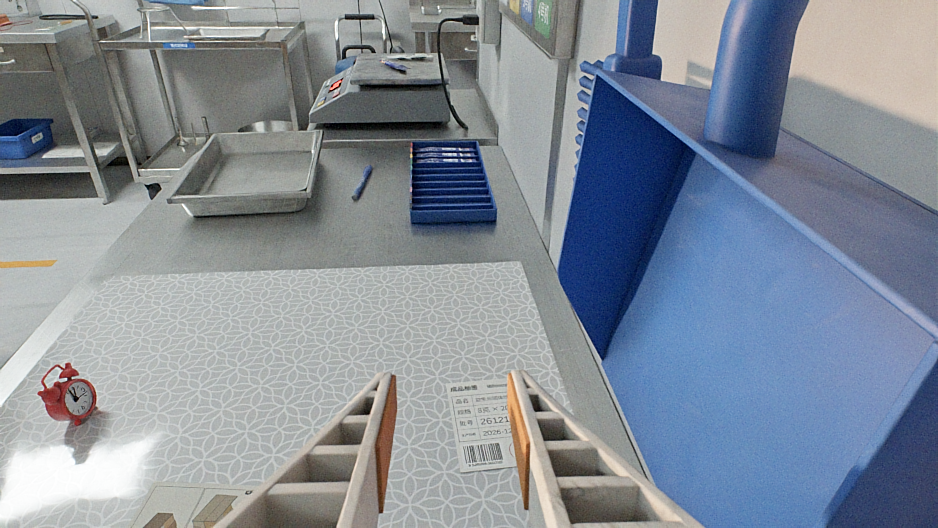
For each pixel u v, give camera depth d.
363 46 2.742
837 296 0.212
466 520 0.461
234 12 2.922
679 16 0.414
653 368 0.334
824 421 0.211
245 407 0.564
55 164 2.705
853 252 0.134
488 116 1.406
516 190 1.036
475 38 2.527
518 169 1.058
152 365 0.615
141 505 0.467
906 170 0.229
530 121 0.938
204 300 0.721
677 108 0.247
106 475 0.493
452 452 0.520
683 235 0.320
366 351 0.640
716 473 0.268
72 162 2.730
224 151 1.151
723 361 0.272
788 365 0.232
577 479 0.105
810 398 0.219
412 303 0.722
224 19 2.934
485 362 0.627
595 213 0.344
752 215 0.264
